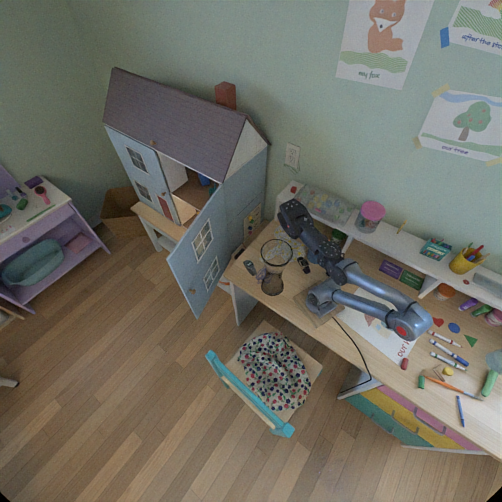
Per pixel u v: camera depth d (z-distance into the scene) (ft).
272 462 4.302
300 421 4.639
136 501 4.033
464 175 2.701
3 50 4.368
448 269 3.140
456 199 2.905
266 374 3.850
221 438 4.507
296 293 3.579
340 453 4.358
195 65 3.898
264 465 4.280
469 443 2.844
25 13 4.355
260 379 3.788
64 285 6.341
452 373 2.793
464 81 2.232
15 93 4.770
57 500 4.028
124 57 4.770
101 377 5.109
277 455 4.356
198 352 5.381
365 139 3.089
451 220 3.095
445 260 3.217
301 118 3.420
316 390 4.931
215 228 3.630
